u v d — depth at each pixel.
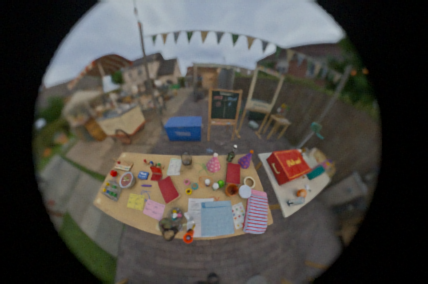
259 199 0.393
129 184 0.387
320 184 0.349
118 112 1.128
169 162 0.632
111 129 1.277
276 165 0.512
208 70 5.870
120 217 0.245
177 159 0.660
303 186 0.395
